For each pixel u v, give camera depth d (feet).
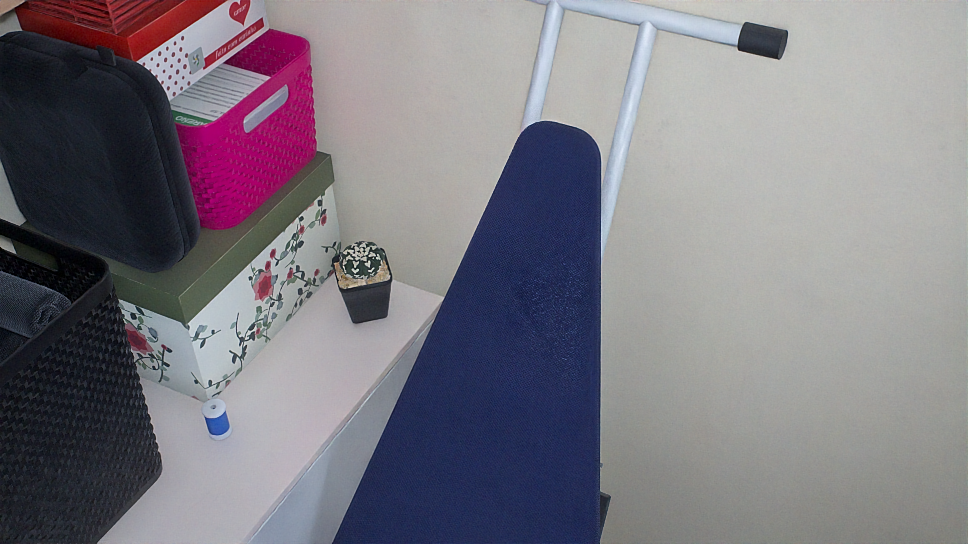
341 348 4.813
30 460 3.647
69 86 3.818
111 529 4.152
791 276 4.148
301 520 4.449
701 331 4.529
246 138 4.347
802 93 3.685
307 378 4.688
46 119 3.946
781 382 4.483
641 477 5.263
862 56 3.510
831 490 4.706
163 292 4.234
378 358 4.759
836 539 4.868
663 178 4.167
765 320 4.333
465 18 4.173
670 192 4.189
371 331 4.884
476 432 4.085
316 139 4.967
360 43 4.502
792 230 4.025
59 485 3.814
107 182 3.995
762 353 4.441
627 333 4.741
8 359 3.422
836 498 4.719
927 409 4.207
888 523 4.658
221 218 4.447
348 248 4.810
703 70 3.814
